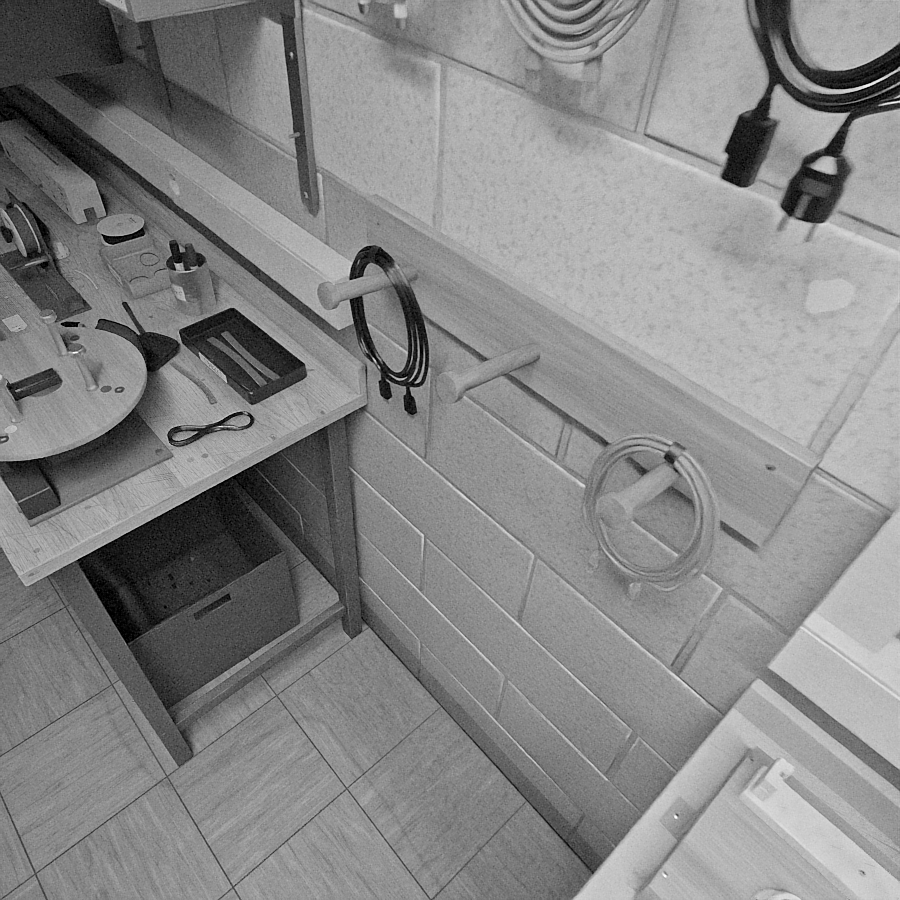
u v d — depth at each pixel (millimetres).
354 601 1742
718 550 756
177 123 1290
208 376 1222
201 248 1440
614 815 1278
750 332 603
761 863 663
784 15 415
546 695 1255
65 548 955
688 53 529
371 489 1417
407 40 748
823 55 464
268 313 1335
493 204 766
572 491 906
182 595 1899
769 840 678
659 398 688
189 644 1606
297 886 1456
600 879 702
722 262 591
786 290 561
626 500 601
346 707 1729
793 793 692
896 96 396
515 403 908
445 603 1405
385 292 1019
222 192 1188
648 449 652
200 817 1540
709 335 636
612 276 688
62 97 1550
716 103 531
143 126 1369
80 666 1774
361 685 1771
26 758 1612
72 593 1074
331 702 1736
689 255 612
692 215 592
